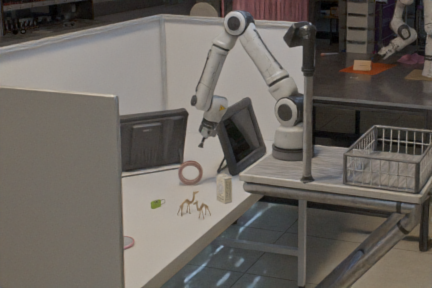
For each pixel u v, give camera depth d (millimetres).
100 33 3570
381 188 2758
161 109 4161
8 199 2375
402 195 2717
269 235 4812
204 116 3271
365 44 6563
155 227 2901
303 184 2829
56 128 2279
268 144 3980
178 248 2721
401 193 2730
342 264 3320
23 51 3086
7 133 2330
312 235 4822
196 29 4045
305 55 2738
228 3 4671
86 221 2314
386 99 4560
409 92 4758
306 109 2777
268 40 3943
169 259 2635
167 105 4179
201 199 3191
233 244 4184
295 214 5158
